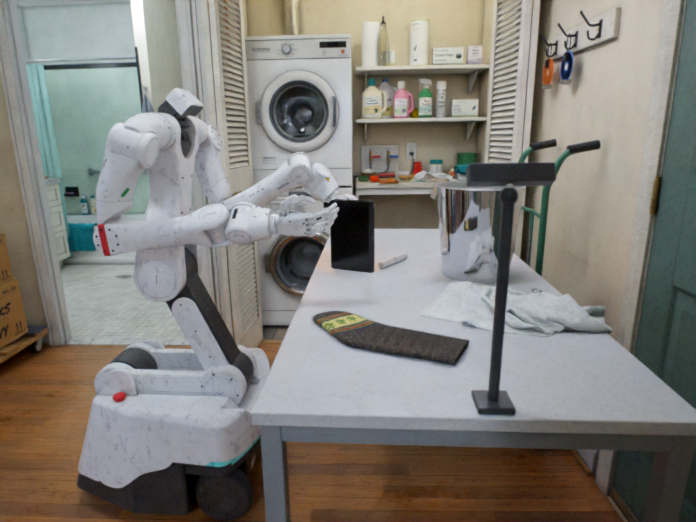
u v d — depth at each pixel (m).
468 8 3.175
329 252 1.862
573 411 0.775
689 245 1.215
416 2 3.177
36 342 2.755
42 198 2.679
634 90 1.452
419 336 1.039
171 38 4.667
